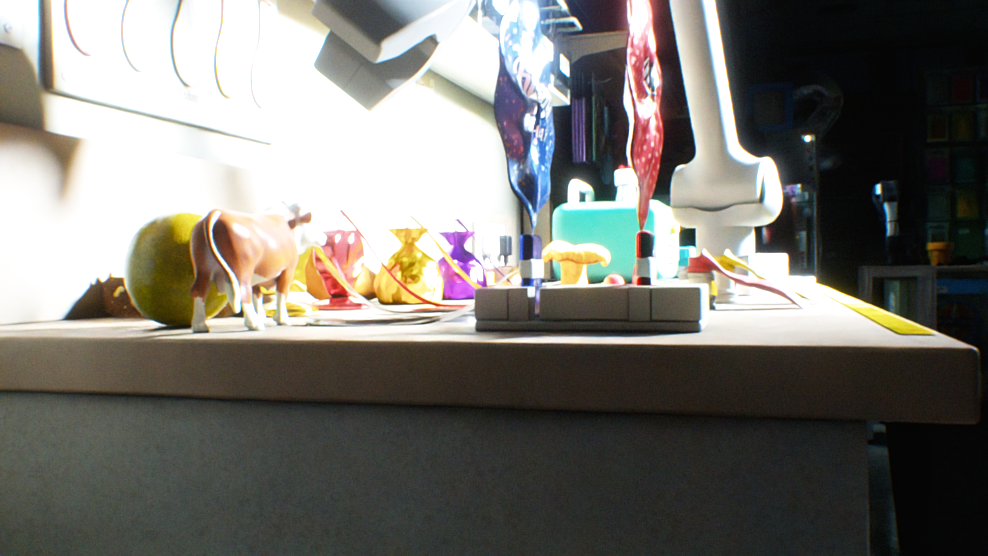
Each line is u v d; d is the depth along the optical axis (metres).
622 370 0.406
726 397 0.393
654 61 0.493
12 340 0.510
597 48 1.969
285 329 0.532
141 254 0.541
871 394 0.375
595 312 0.475
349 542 0.460
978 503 2.712
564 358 0.414
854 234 7.324
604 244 1.298
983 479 2.709
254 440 0.475
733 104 4.451
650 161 0.486
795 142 4.726
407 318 0.554
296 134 1.046
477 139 1.707
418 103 1.415
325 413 0.463
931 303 4.455
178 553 0.491
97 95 0.722
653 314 0.466
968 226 6.053
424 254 0.858
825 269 7.118
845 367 0.378
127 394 0.489
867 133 7.046
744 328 0.486
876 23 5.901
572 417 0.424
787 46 6.475
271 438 0.472
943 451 2.671
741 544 0.402
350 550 0.460
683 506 0.409
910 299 4.919
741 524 0.402
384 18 0.650
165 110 0.804
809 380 0.383
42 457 0.517
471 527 0.440
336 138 1.145
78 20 0.696
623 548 0.418
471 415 0.439
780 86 4.751
